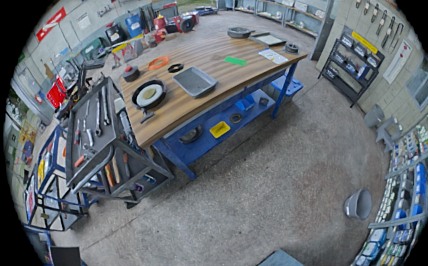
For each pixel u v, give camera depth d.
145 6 2.859
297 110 1.556
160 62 0.689
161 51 2.483
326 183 1.111
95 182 0.807
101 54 2.871
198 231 0.977
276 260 0.669
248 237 0.942
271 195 1.110
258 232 0.959
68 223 0.691
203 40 0.813
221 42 0.781
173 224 1.000
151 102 0.467
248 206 1.076
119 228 0.923
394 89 0.784
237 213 1.050
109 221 0.942
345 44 1.126
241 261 0.832
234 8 4.314
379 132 1.242
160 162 1.152
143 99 0.509
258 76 0.603
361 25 0.736
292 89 1.355
